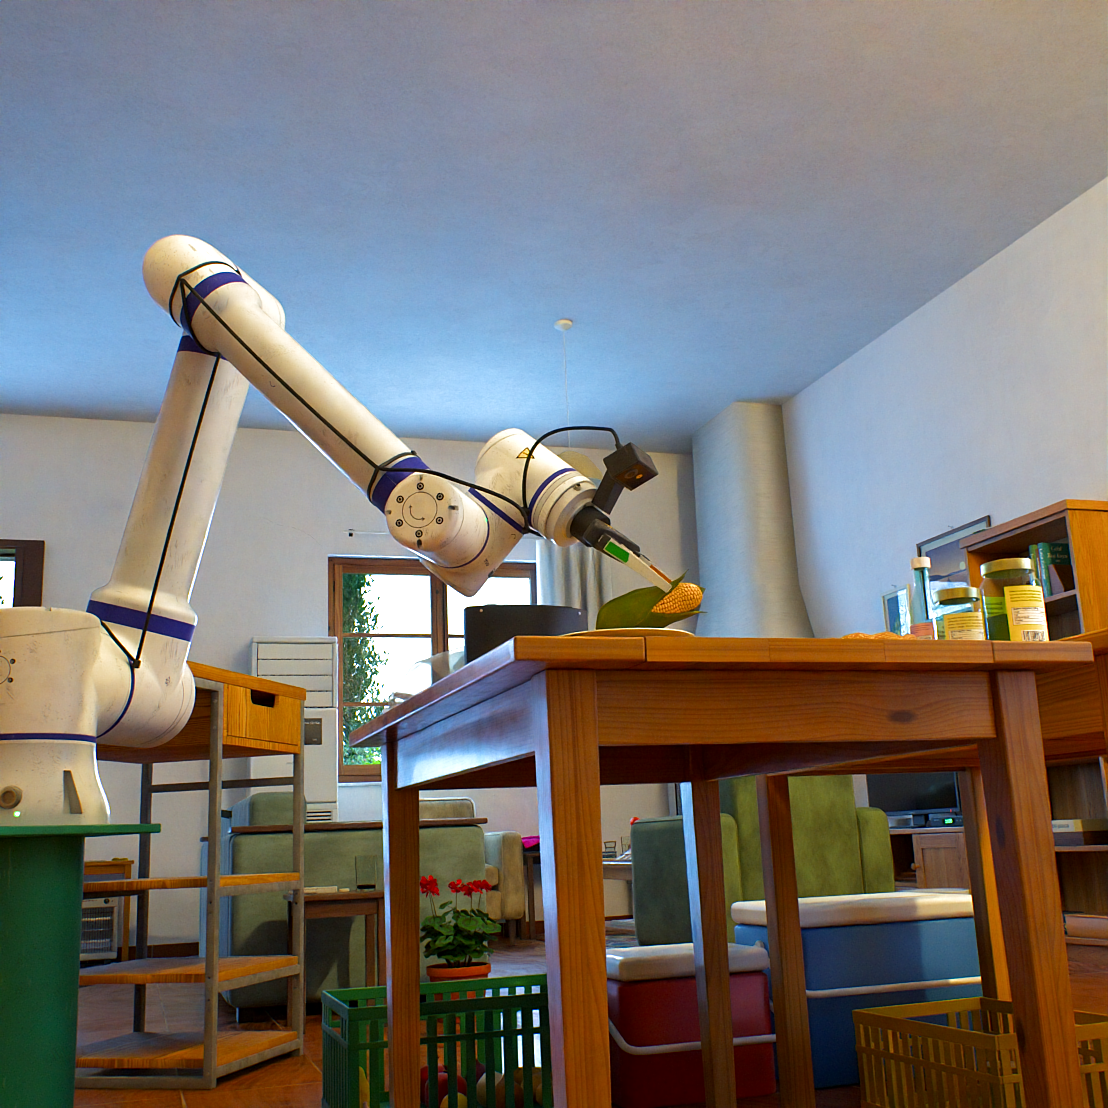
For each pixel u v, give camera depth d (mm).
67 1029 1579
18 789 1575
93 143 4577
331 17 3943
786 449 7610
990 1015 2572
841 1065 2639
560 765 1374
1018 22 4114
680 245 5560
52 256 5413
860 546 6793
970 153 4902
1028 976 1508
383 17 3954
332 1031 2491
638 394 7396
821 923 2702
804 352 6859
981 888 2612
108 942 6617
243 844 4151
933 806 5694
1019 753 1560
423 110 4461
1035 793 1554
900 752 1815
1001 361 5721
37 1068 1535
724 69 4298
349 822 4272
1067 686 1708
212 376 1845
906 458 6409
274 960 3277
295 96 4346
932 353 6226
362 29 4007
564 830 1360
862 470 6798
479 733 1699
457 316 6202
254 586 7480
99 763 6990
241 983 3082
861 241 5595
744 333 6564
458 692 1581
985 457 5808
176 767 7109
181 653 1871
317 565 7626
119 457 7411
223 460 1920
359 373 6885
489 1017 2402
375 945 4206
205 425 1887
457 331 6382
